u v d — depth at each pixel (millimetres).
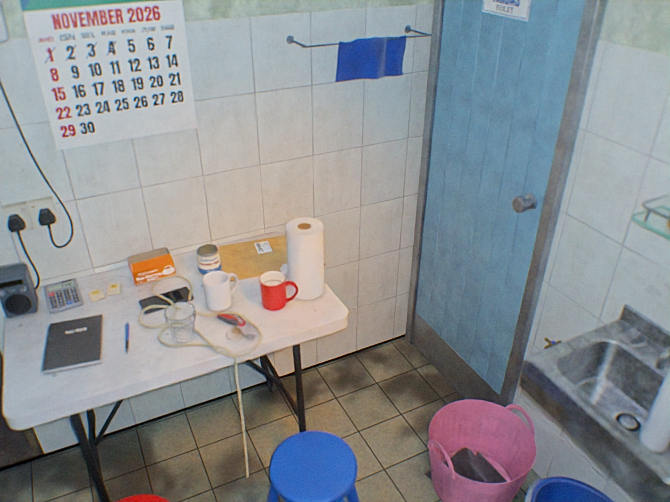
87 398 1365
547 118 1570
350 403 2323
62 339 1528
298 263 1640
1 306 1744
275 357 2390
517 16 1577
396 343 2649
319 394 2367
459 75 1873
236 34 1675
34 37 1434
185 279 1793
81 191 1689
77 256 1781
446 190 2099
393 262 2436
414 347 2624
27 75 1475
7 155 1546
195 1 1580
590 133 1470
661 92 1259
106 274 1829
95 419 2010
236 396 2357
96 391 1377
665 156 1288
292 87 1841
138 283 1770
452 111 1954
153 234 1865
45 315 1639
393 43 1786
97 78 1553
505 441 2011
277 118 1868
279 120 1874
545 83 1546
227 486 1980
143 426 2213
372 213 2251
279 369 2435
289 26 1736
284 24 1725
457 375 2330
